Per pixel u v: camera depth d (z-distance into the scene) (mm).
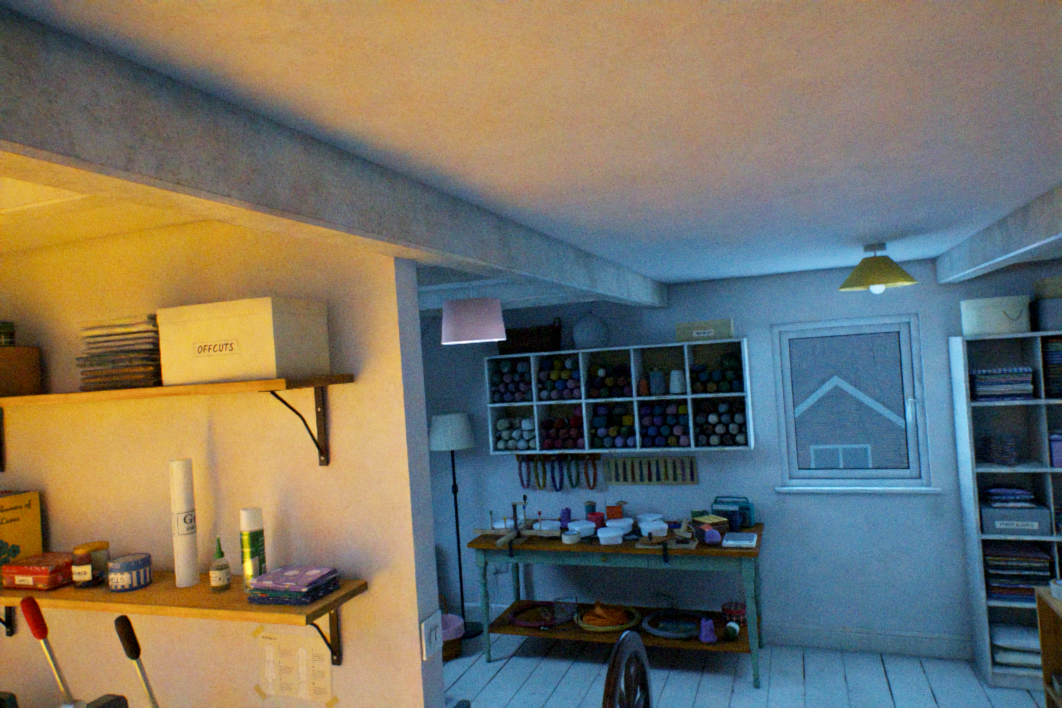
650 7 851
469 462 5118
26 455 2067
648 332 4652
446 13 831
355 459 1686
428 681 1661
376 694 1678
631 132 1329
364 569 1683
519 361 4865
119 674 1958
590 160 1502
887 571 4196
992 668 3726
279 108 1091
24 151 773
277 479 1765
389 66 965
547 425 4649
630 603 4730
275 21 824
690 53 992
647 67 1030
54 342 2020
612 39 930
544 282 2449
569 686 4031
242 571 1651
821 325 4319
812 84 1149
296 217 1184
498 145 1352
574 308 4823
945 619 4100
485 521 5083
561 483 4818
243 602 1572
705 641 3993
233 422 1809
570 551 4214
